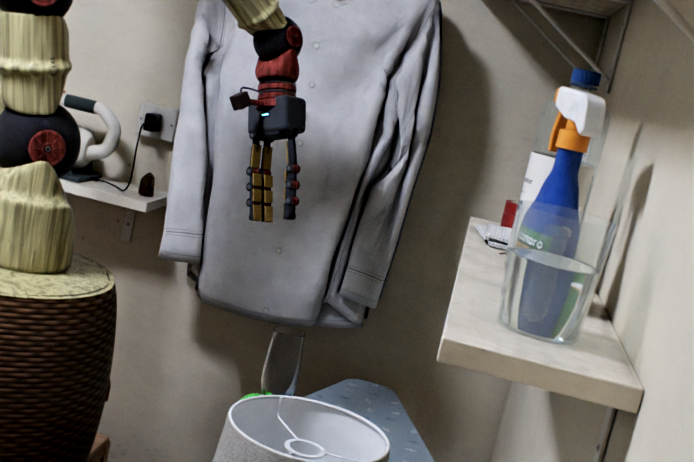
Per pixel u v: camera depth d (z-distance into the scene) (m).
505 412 2.079
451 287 2.130
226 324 2.225
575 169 1.030
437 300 2.139
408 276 2.142
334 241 1.952
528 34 2.029
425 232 2.122
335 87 1.942
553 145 1.074
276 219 1.980
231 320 2.221
